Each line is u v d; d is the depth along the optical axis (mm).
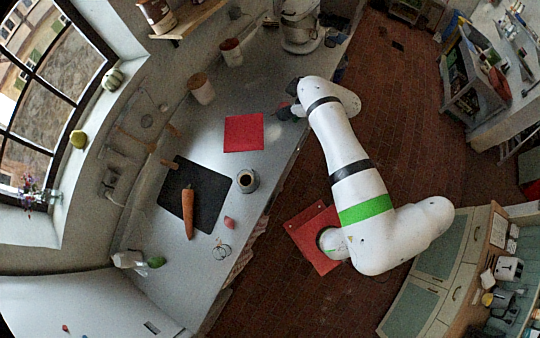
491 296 402
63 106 1919
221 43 894
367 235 311
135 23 441
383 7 2324
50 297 205
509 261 388
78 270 495
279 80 968
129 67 594
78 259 501
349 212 347
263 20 1067
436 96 1814
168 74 749
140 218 825
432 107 1774
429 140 1668
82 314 294
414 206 331
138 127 727
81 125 543
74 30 1339
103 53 493
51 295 217
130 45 526
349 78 1943
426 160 1615
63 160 488
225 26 900
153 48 587
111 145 610
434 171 1574
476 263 585
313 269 1462
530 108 495
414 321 802
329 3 1376
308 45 983
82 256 530
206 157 881
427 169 1589
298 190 1659
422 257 1190
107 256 719
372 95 1863
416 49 2067
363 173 351
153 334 498
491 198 1362
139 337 425
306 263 1482
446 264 862
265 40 1078
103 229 672
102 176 608
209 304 689
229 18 882
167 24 457
